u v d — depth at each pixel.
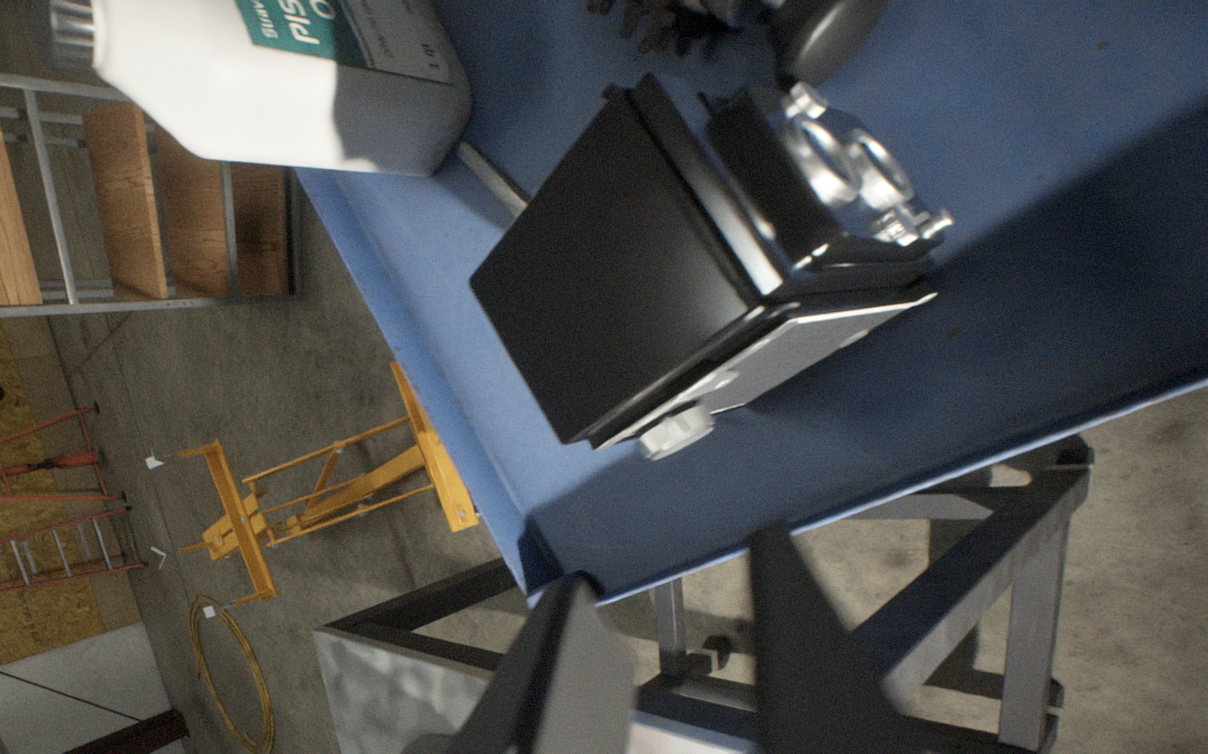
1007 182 0.202
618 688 0.081
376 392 1.807
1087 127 0.187
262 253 1.945
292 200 1.796
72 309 1.581
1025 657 0.703
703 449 0.308
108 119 1.618
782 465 0.282
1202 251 0.178
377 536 2.047
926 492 0.733
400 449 1.803
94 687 5.359
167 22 0.262
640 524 0.349
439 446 1.524
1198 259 0.179
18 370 4.678
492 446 0.420
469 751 0.066
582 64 0.296
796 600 0.055
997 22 0.194
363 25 0.311
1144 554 0.736
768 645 0.053
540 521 0.407
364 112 0.317
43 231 4.070
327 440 2.104
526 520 0.416
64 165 3.334
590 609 0.082
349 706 0.658
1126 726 0.794
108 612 5.304
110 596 5.295
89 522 5.116
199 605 3.897
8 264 1.477
